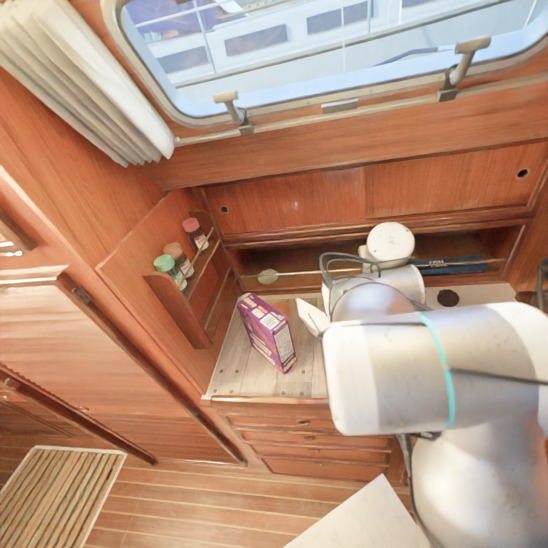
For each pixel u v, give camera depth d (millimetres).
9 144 406
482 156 710
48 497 1525
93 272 527
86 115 431
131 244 582
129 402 943
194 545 1261
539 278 622
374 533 674
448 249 1107
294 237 909
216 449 1213
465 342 208
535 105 503
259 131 543
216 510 1341
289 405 742
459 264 963
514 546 197
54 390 936
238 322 1034
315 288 1039
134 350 696
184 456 1358
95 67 379
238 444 1171
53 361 789
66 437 1720
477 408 199
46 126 458
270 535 1239
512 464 208
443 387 200
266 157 631
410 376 204
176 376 791
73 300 561
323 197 823
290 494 1335
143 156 527
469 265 951
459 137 572
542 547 199
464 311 235
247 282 1179
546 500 205
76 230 496
